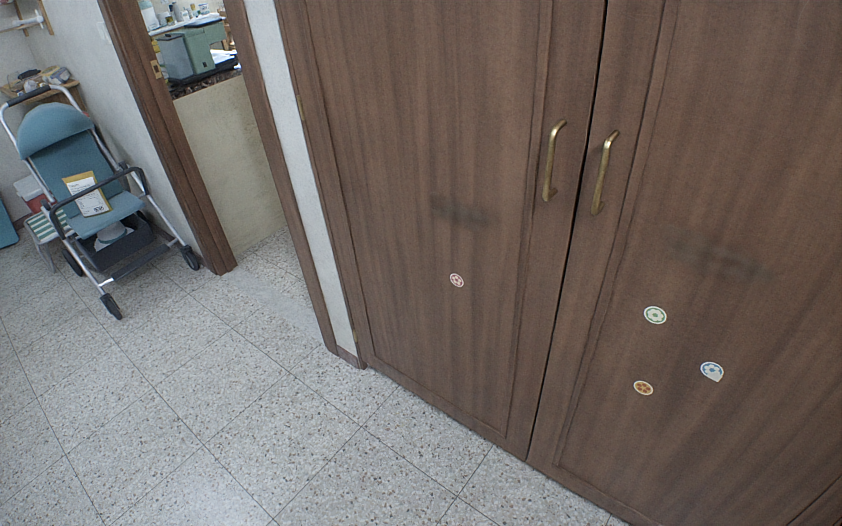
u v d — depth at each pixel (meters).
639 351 0.790
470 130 0.770
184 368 1.775
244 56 1.055
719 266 0.610
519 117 0.696
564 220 0.747
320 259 1.413
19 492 1.356
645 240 0.668
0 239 2.651
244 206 2.296
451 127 0.794
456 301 1.069
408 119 0.849
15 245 2.721
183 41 1.817
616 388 0.879
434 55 0.733
